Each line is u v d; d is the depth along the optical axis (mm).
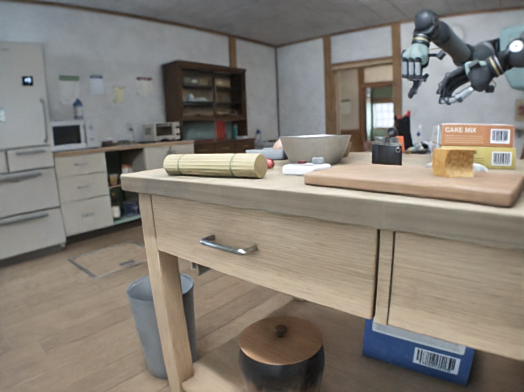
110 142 3390
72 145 3085
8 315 1743
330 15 4263
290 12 4139
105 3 3311
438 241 400
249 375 779
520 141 3792
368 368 981
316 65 5469
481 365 925
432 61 4291
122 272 2399
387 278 461
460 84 897
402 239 431
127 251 2860
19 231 2539
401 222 396
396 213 398
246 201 558
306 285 552
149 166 3637
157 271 867
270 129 6070
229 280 2226
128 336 1588
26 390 1162
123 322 1718
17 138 2443
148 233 857
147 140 3993
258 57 5602
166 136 4004
